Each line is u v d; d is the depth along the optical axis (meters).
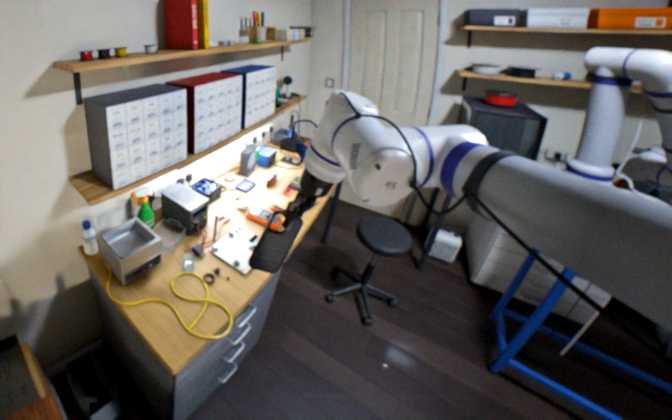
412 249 1.283
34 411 0.389
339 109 0.398
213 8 1.267
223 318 0.589
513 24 0.826
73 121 0.886
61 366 0.904
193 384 0.584
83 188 0.813
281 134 1.670
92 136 0.870
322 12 2.090
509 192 0.135
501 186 0.145
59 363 0.900
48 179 0.845
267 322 1.117
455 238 1.048
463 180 0.195
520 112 0.753
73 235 0.920
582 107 0.616
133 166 0.835
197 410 0.718
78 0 0.850
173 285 0.734
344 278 1.267
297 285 1.323
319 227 1.808
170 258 0.860
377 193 0.269
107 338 1.002
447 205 1.012
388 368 0.669
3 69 0.728
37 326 0.838
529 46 0.837
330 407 0.607
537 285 0.555
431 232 1.195
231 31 1.376
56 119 0.847
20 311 0.792
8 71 0.738
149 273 0.794
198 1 0.996
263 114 1.340
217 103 1.068
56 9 0.808
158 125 0.881
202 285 0.722
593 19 0.513
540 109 0.803
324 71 2.157
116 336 0.849
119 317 0.744
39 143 0.817
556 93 0.727
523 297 0.604
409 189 0.252
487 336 0.582
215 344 0.602
